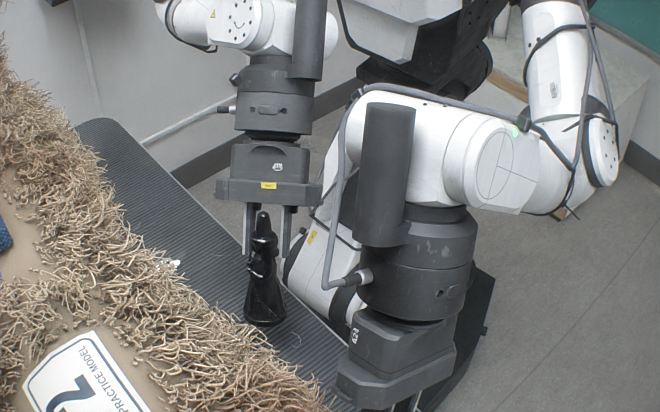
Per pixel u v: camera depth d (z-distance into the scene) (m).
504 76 1.963
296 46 0.664
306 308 0.826
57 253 0.317
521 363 1.699
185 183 2.187
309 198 0.700
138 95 1.848
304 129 0.696
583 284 1.895
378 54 0.943
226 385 0.283
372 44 0.938
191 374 0.291
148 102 1.889
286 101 0.678
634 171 2.288
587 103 0.635
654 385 1.600
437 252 0.446
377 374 0.481
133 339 0.284
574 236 2.044
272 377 0.296
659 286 1.872
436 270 0.450
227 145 2.228
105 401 0.246
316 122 2.478
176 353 0.284
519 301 1.857
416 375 0.495
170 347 0.282
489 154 0.418
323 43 0.669
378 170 0.421
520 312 1.827
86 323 0.277
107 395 0.248
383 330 0.475
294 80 0.679
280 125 0.678
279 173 0.699
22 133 0.387
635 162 2.280
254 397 0.286
